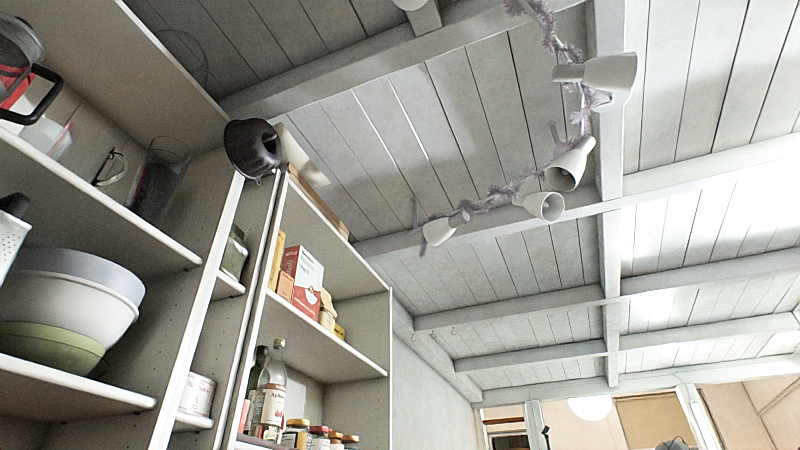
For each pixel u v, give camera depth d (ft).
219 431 2.674
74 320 2.173
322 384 5.465
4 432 2.375
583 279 7.420
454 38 3.455
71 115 3.184
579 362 10.993
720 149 4.937
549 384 12.360
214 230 3.074
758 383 19.090
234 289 3.201
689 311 8.558
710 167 4.886
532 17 3.127
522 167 5.144
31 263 2.190
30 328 2.069
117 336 2.418
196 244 3.063
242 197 4.019
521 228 5.605
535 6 3.097
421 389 9.150
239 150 3.359
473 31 3.409
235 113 4.041
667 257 6.874
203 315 2.778
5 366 1.762
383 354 5.448
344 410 5.224
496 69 4.059
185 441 2.711
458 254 6.730
